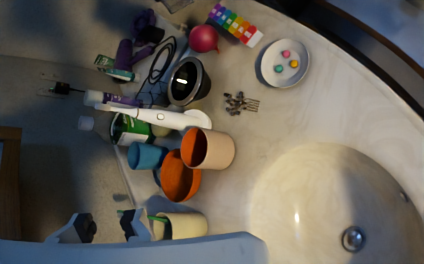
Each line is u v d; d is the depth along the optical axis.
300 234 0.516
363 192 0.433
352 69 0.335
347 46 0.896
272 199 0.502
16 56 0.705
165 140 0.678
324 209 0.498
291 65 0.409
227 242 0.114
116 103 0.745
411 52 0.290
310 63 0.392
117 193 0.602
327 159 0.446
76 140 0.639
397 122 0.283
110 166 0.654
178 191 0.585
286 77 0.423
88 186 0.558
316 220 0.507
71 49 0.860
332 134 0.364
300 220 0.522
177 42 0.715
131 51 0.918
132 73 0.839
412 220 0.308
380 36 0.343
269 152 0.448
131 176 0.644
